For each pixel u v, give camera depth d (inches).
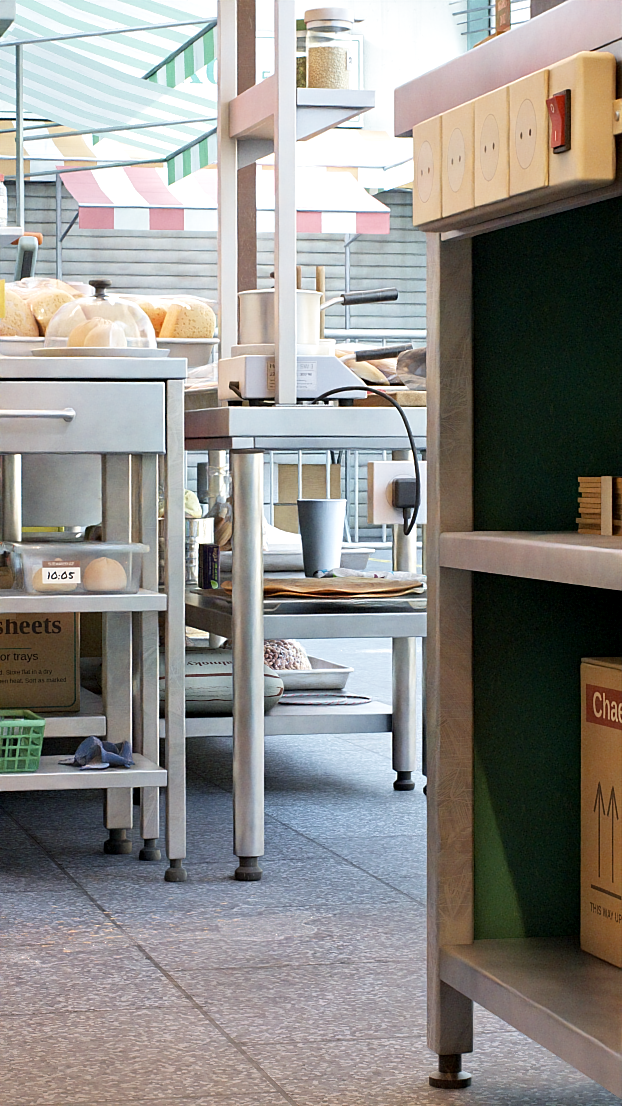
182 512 145.66
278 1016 110.91
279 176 145.48
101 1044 105.67
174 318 157.98
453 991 98.07
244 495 145.54
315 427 146.06
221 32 160.03
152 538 153.41
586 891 96.12
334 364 147.72
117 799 156.29
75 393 143.95
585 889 96.21
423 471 145.82
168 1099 96.57
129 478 155.84
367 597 151.27
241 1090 97.93
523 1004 88.40
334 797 182.54
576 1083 98.93
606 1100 96.30
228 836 163.79
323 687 205.97
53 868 151.11
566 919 100.48
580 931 96.70
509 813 99.85
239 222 268.72
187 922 133.43
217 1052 104.20
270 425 145.50
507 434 99.35
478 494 99.17
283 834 164.62
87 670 217.66
